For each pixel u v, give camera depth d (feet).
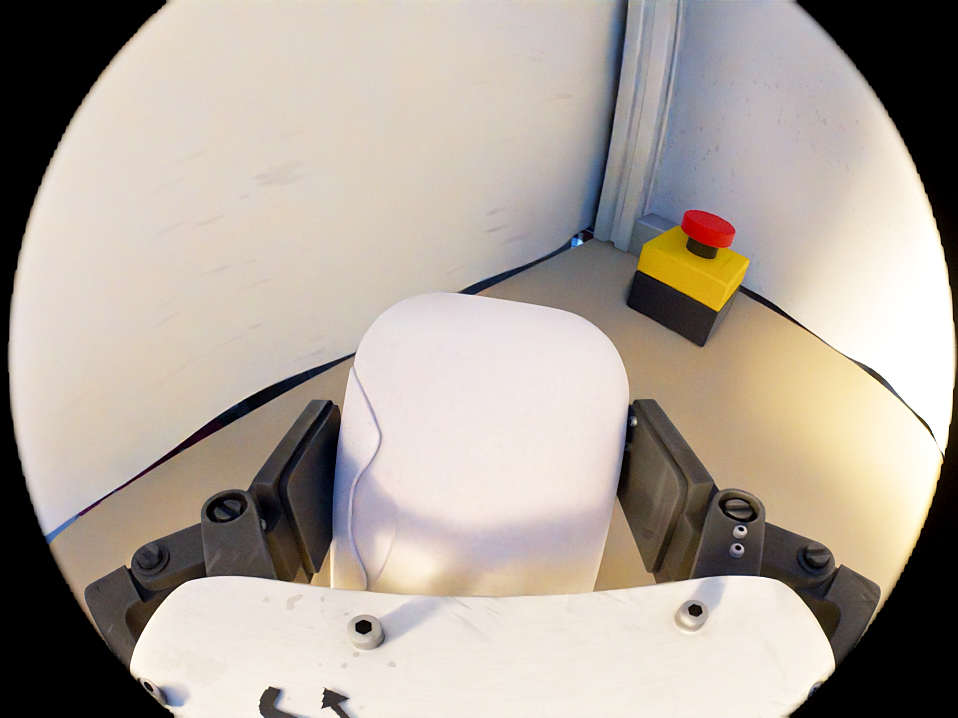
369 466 0.309
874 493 0.564
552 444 0.300
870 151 0.607
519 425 0.298
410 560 0.295
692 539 0.236
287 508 0.255
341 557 0.313
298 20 0.409
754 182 0.967
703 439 0.696
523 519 0.297
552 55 0.773
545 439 0.300
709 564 0.186
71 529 0.421
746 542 0.196
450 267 0.953
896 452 0.636
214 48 0.361
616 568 0.518
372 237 0.719
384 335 0.321
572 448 0.304
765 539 0.215
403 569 0.296
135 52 0.259
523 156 0.905
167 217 0.458
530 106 0.829
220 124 0.441
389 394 0.306
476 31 0.636
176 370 0.573
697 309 0.863
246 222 0.553
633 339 0.909
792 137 0.813
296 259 0.642
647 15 0.807
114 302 0.436
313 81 0.486
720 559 0.188
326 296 0.719
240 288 0.606
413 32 0.550
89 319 0.404
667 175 1.170
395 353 0.311
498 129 0.817
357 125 0.577
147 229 0.440
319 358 0.788
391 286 0.817
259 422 0.680
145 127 0.359
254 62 0.414
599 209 1.234
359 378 0.322
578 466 0.305
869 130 0.570
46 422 0.366
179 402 0.598
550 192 1.040
